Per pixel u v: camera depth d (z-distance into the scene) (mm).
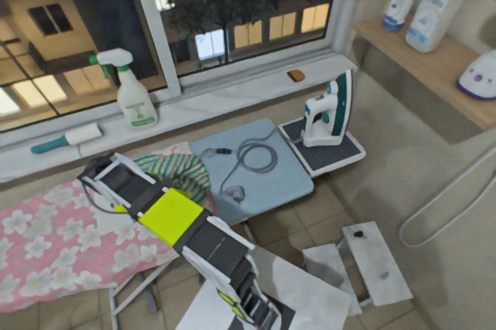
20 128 916
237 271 404
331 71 1146
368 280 1169
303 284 780
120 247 807
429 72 765
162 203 424
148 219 409
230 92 1086
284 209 1864
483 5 763
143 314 1514
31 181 1026
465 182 989
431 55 811
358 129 1451
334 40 1196
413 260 1396
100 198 906
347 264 1641
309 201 1895
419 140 1113
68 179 1090
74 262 784
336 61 1186
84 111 956
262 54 1122
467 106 683
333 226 1783
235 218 853
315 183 1978
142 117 938
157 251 796
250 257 420
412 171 1203
